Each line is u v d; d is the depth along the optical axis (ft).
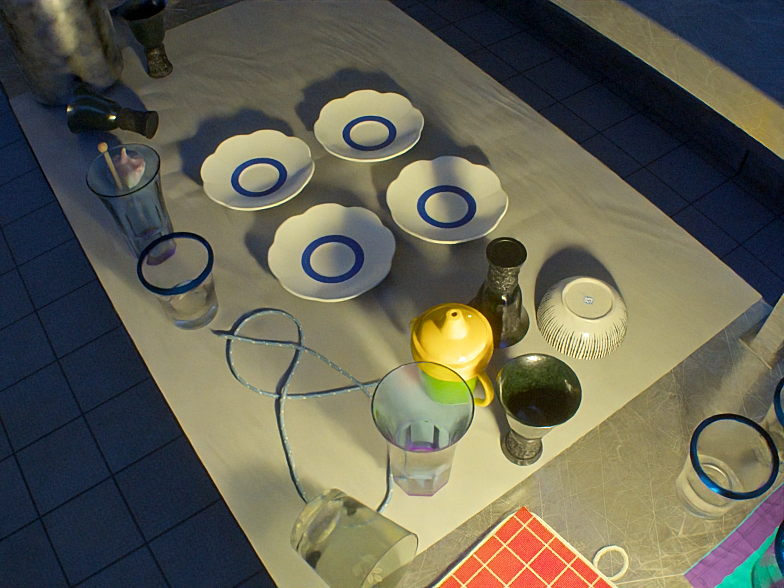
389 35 3.919
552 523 2.304
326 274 2.903
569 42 8.670
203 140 3.434
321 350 2.714
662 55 1.852
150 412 5.893
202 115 3.547
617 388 2.590
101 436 5.764
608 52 8.203
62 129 3.530
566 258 2.953
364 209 3.013
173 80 3.733
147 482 5.525
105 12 3.488
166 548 5.210
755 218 7.048
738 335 2.715
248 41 3.924
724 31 1.798
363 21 4.010
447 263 2.949
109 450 5.690
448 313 2.237
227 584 5.052
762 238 6.888
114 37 3.628
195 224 3.108
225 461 2.453
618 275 2.896
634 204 3.128
